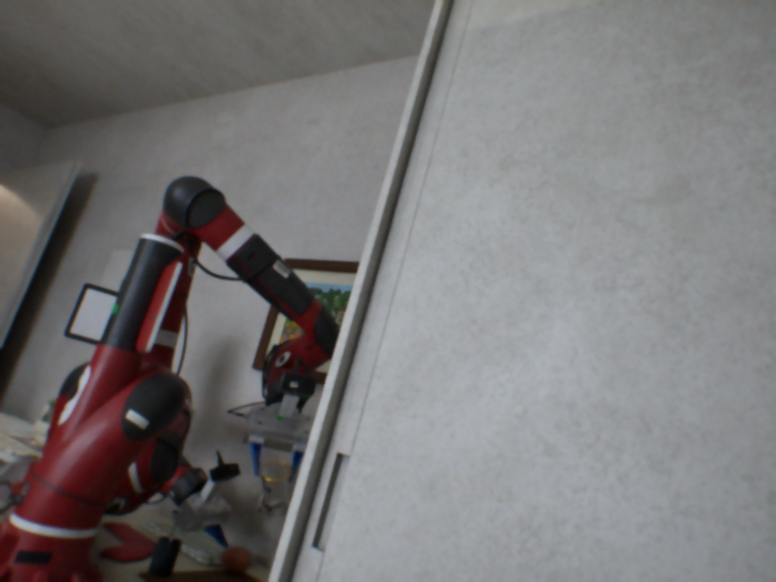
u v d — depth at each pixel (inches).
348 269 68.73
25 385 101.75
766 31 29.78
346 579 31.42
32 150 137.02
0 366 103.32
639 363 27.37
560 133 34.26
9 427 78.26
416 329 34.76
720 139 29.08
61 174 108.71
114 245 102.48
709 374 25.64
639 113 31.98
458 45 41.48
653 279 28.40
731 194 27.86
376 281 37.75
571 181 32.73
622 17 34.83
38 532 35.73
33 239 105.11
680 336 26.83
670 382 26.37
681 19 32.66
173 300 48.88
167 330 48.33
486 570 27.73
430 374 33.16
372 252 37.56
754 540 22.75
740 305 25.96
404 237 37.81
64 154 128.34
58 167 110.84
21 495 36.95
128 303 40.57
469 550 28.49
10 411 101.34
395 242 38.07
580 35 36.02
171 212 44.83
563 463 27.59
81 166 121.40
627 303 28.66
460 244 35.25
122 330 40.11
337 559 32.14
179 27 85.48
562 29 36.95
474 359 32.02
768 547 22.45
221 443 71.47
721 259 27.06
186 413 54.59
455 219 36.12
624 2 35.14
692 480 24.57
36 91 120.19
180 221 44.96
